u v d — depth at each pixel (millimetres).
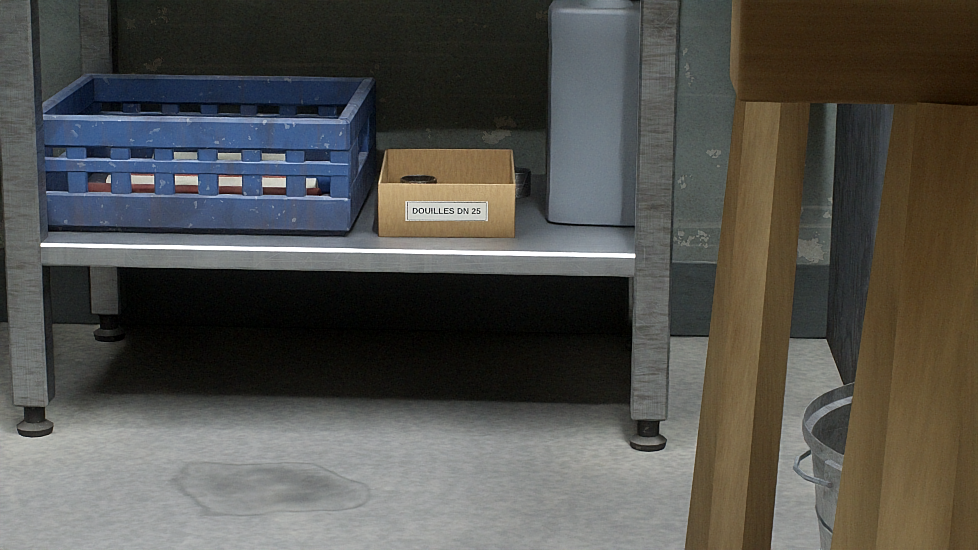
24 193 2303
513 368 2642
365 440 2373
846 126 2596
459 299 2787
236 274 2793
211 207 2353
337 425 2423
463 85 2722
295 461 2303
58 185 2466
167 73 2736
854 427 709
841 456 1589
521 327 2792
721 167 2732
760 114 1205
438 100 2728
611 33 2361
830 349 2721
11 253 2320
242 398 2517
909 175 667
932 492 619
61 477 2248
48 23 2728
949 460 615
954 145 614
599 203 2409
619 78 2374
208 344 2735
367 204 2520
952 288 614
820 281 2758
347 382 2581
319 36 2715
